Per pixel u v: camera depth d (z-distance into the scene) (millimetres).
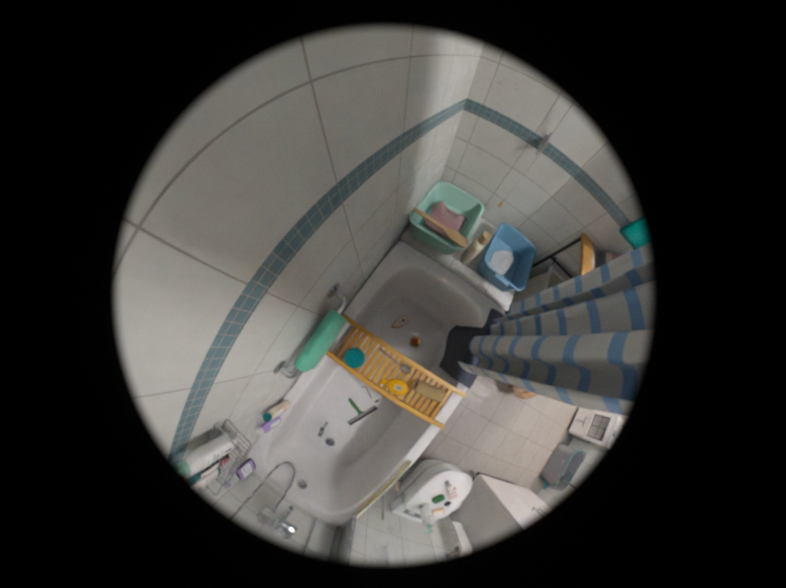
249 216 193
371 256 769
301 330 563
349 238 497
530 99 322
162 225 94
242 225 191
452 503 691
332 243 434
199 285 170
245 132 115
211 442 254
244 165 142
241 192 161
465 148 696
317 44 84
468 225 976
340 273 589
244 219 188
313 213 306
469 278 926
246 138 121
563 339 295
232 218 171
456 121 560
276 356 491
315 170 241
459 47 203
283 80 99
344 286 695
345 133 231
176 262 126
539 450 1098
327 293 588
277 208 228
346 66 130
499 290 911
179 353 168
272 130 139
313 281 461
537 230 804
